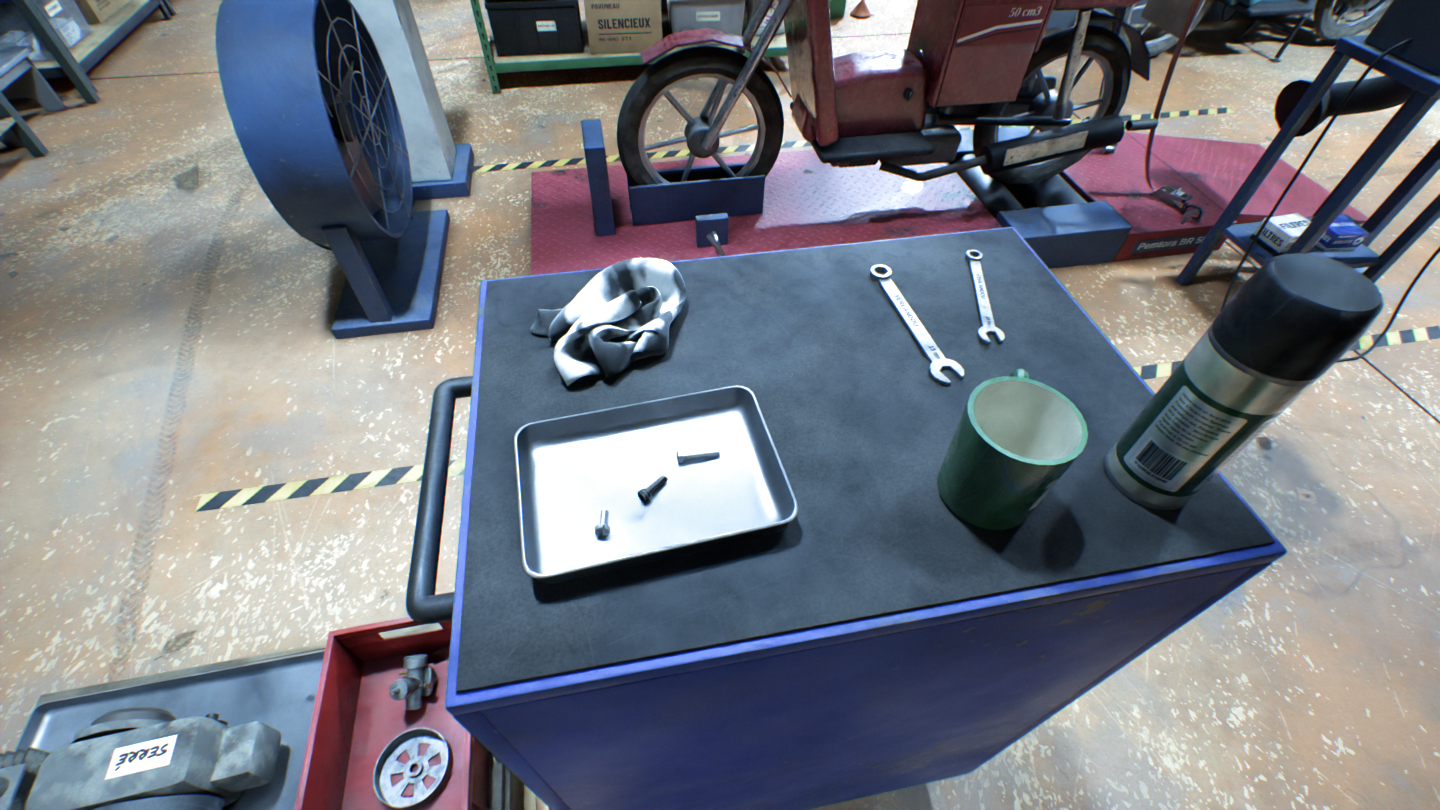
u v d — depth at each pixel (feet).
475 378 1.933
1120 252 7.169
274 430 5.500
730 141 8.955
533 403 1.854
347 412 5.644
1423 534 5.012
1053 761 3.927
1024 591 1.514
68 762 2.966
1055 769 3.898
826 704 1.863
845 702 1.887
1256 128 9.469
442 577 4.647
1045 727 4.052
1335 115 5.185
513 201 7.878
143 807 2.887
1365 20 11.319
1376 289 1.208
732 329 2.074
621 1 9.312
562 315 1.980
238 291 6.687
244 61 4.658
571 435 1.749
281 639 4.337
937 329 2.090
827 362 1.983
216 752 3.148
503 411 1.833
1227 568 1.601
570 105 9.599
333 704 3.390
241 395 5.753
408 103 7.065
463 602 1.461
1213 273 7.156
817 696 1.781
